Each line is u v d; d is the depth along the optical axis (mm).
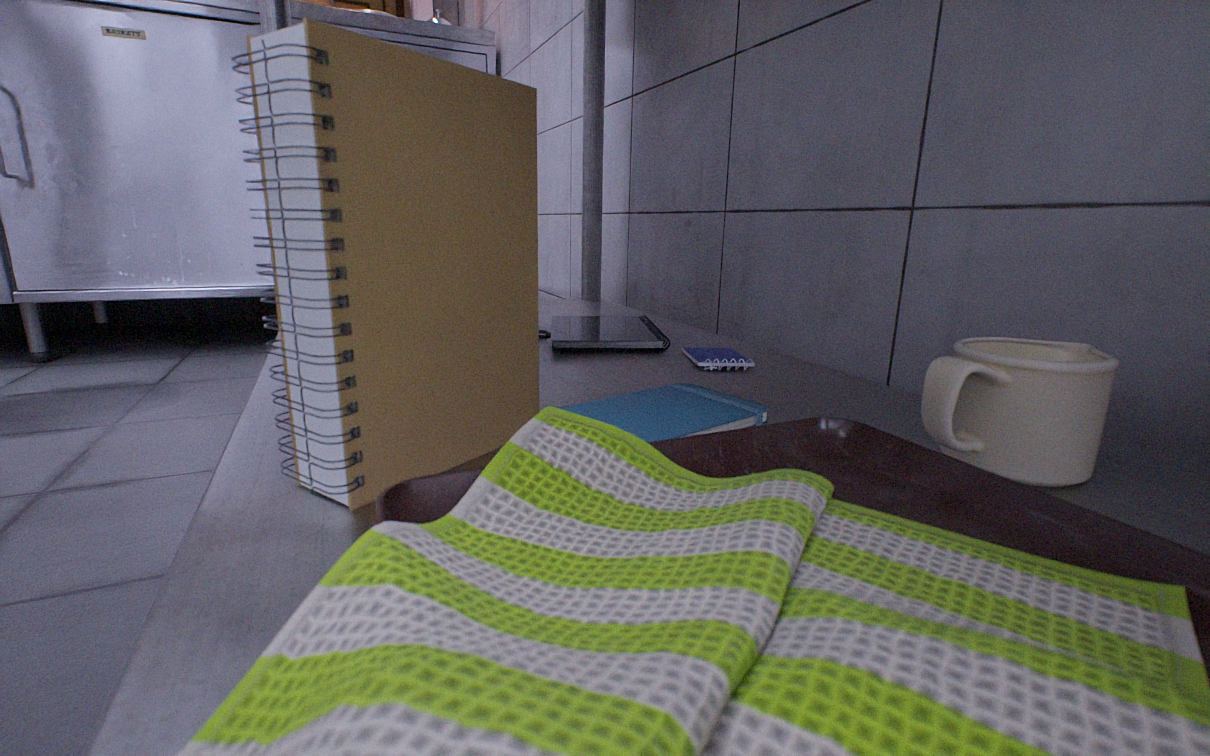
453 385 332
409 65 278
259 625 206
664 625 169
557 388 509
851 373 639
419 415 314
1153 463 404
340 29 248
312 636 169
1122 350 415
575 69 1258
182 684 180
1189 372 383
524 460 278
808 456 340
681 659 144
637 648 154
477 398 349
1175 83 378
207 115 1507
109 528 728
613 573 213
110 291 1493
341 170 258
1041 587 216
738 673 148
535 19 1459
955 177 515
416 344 306
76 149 1419
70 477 866
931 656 154
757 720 140
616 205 1131
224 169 1548
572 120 1296
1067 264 442
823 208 656
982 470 281
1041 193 454
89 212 1455
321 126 245
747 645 159
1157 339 397
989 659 153
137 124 1455
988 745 131
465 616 169
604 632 171
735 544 215
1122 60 402
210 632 202
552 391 499
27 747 428
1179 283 384
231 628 204
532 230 367
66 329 1959
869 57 585
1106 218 417
